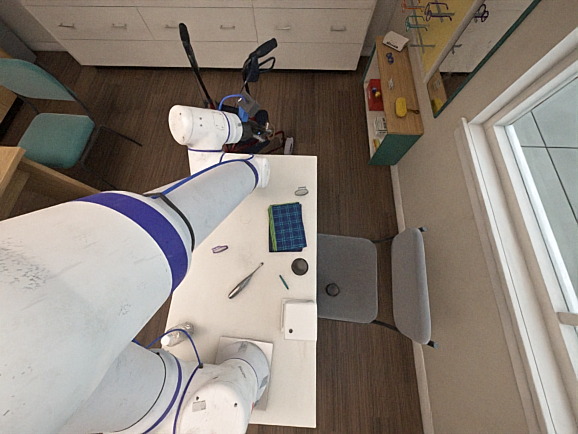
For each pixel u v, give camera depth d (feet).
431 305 4.080
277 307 2.637
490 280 2.883
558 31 2.227
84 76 7.420
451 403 3.486
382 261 5.186
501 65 2.846
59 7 5.578
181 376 1.635
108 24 5.911
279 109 6.798
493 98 2.945
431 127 4.294
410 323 2.515
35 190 4.977
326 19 5.560
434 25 4.208
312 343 2.503
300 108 6.797
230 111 4.737
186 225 0.771
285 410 2.299
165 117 6.764
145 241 0.543
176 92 7.107
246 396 1.668
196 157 1.926
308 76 7.251
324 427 4.161
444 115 3.924
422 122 4.613
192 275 2.779
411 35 5.221
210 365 1.892
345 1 5.184
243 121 2.209
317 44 6.164
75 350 0.352
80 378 0.362
